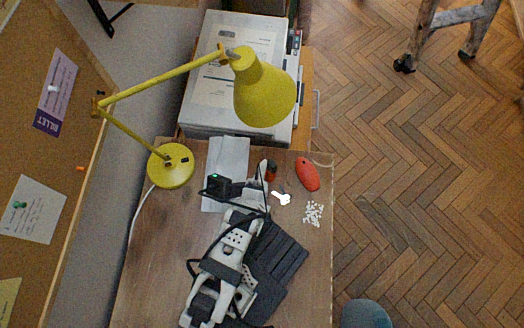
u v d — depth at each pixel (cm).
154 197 77.4
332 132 166.6
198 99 87.1
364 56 185.5
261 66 49.5
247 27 97.0
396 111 172.0
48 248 45.9
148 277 70.6
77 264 56.1
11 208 38.2
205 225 75.0
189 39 114.3
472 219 150.5
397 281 139.7
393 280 139.9
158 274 70.8
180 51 104.8
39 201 42.9
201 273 45.5
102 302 67.0
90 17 52.5
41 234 44.0
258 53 93.3
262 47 94.2
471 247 145.7
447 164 160.8
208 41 94.7
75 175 50.7
